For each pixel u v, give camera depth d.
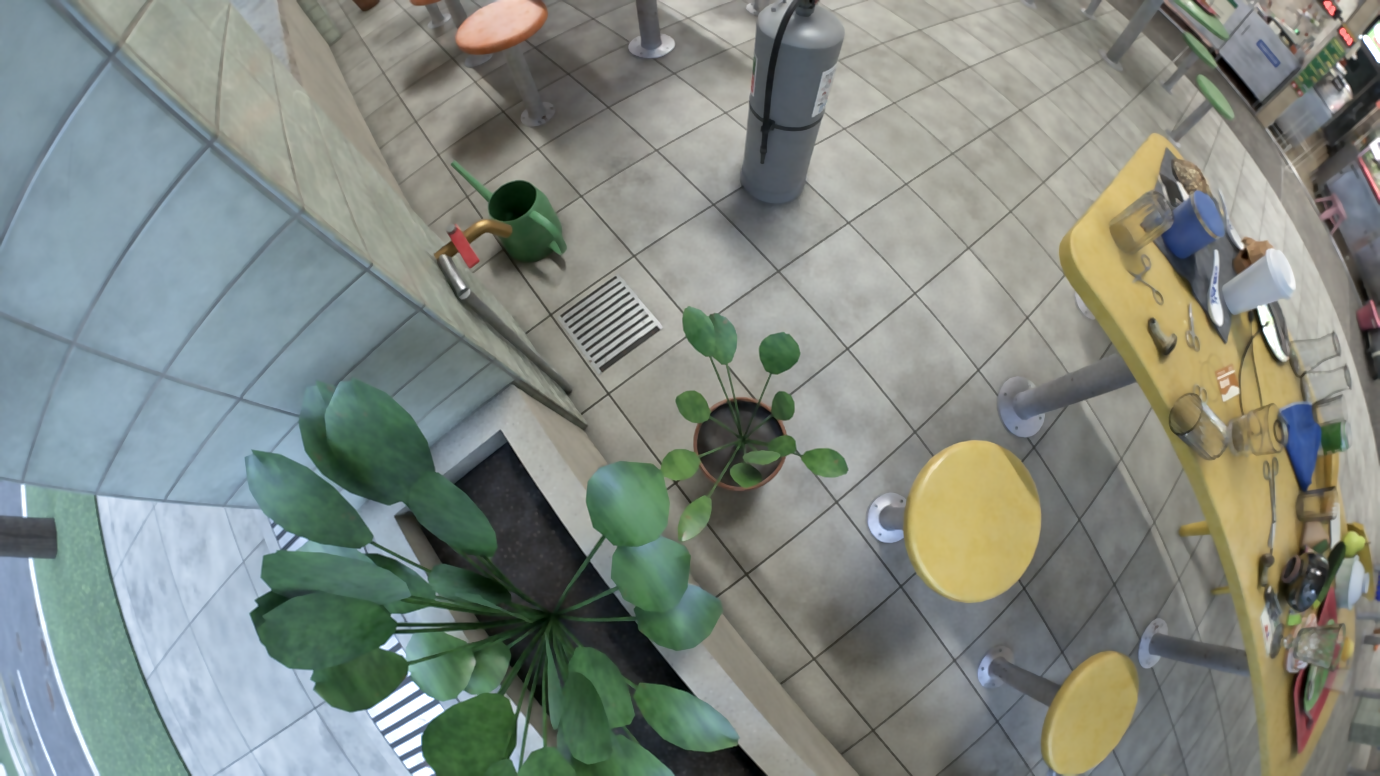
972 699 1.023
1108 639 1.009
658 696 0.558
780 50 0.811
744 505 1.184
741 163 1.400
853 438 1.203
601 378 1.273
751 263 1.322
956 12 1.592
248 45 0.275
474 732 0.433
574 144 1.455
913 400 1.214
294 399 0.418
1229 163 1.388
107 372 0.199
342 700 0.408
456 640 0.624
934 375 1.225
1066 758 0.588
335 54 1.783
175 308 0.230
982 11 1.602
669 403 1.249
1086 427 1.161
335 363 0.429
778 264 1.317
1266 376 0.430
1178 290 0.475
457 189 1.449
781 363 0.751
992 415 1.191
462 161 1.477
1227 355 0.446
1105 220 0.504
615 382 1.269
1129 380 0.734
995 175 1.362
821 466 0.765
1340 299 1.131
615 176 1.413
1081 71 1.509
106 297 0.168
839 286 1.294
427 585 0.602
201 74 0.165
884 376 1.233
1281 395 0.418
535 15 1.053
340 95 1.310
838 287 1.293
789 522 1.168
